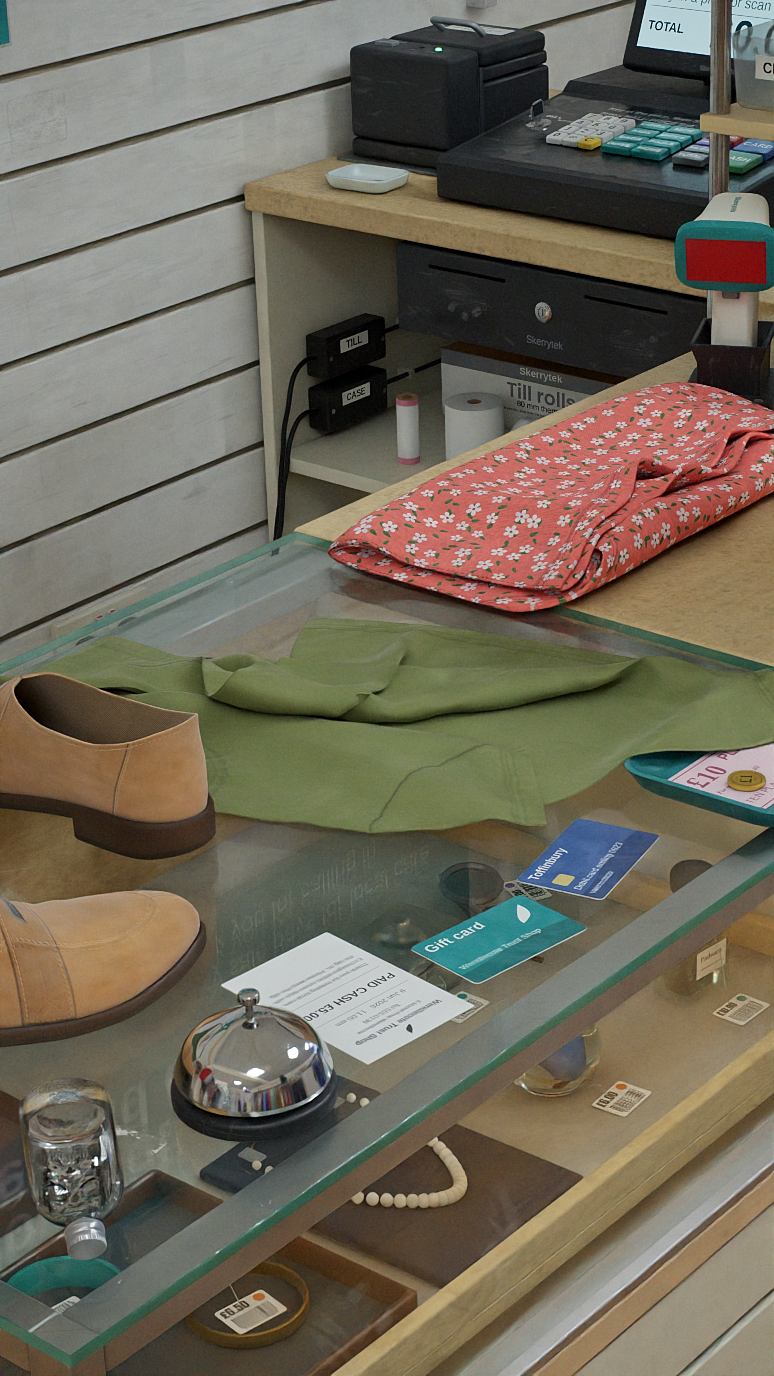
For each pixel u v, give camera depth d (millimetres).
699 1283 1652
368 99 3099
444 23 3118
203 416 3118
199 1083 1323
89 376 2959
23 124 2793
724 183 2360
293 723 1722
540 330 2854
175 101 2956
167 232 2997
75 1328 1209
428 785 1641
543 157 2897
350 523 2082
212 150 3020
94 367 2962
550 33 3445
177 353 3058
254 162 3078
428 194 2988
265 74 3056
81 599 3037
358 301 3244
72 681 1661
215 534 3185
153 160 2953
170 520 3119
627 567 1945
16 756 1632
